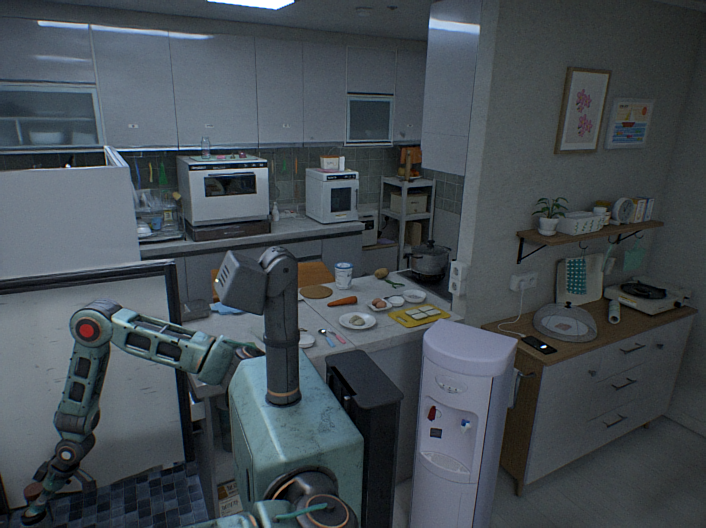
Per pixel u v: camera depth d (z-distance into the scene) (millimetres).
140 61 3153
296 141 3854
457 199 4384
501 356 1688
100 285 1262
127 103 3187
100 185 1699
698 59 2571
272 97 3655
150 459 1481
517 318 2417
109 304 1095
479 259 2194
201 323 2139
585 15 2076
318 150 4341
